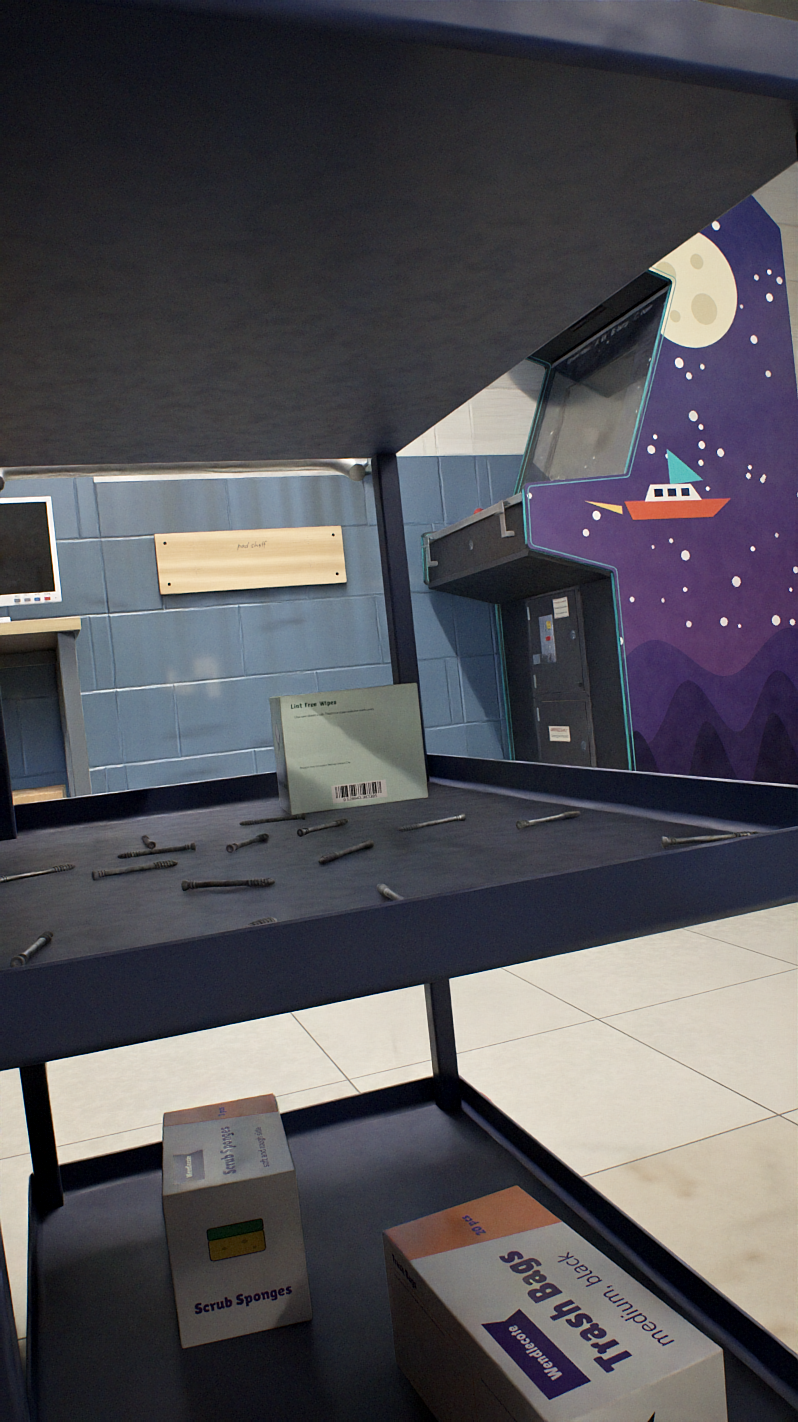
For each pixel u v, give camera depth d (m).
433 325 0.632
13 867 0.688
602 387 2.682
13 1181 1.149
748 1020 1.429
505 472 3.003
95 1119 1.310
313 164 0.420
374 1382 0.605
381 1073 1.378
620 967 1.747
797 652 2.532
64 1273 0.759
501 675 2.997
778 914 1.979
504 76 0.369
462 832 0.647
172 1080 1.425
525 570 2.445
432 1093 1.014
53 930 0.471
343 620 2.827
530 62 0.361
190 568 2.656
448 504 2.939
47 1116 0.863
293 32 0.331
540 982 1.710
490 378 0.759
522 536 2.312
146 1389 0.616
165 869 0.618
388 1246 0.610
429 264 0.537
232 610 2.719
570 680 2.603
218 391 0.723
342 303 0.580
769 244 2.509
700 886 0.377
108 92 0.353
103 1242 0.800
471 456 2.965
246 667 2.732
